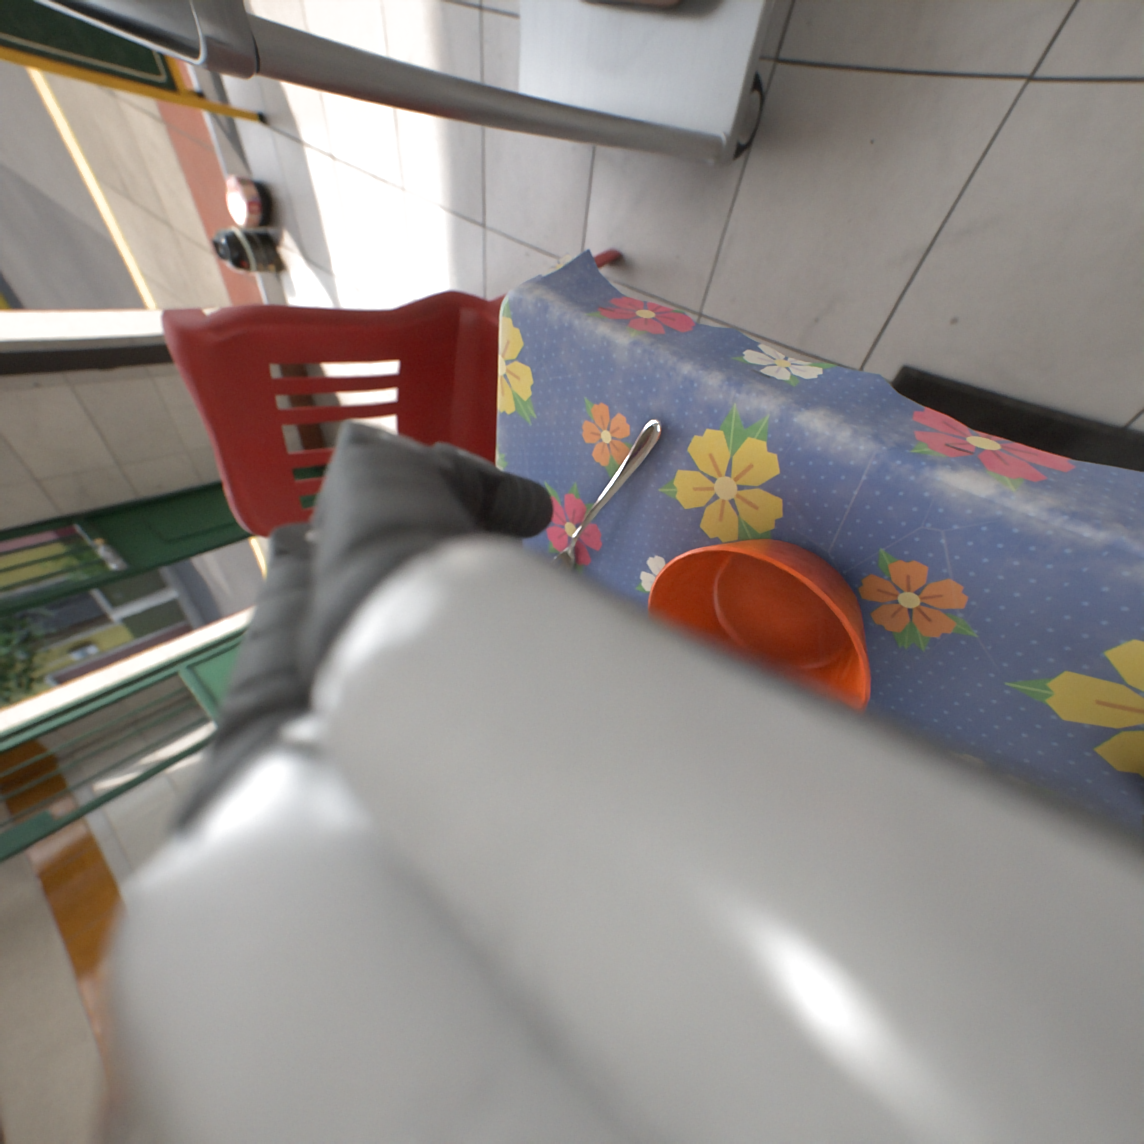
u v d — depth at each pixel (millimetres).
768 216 866
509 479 126
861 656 211
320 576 55
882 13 709
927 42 694
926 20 689
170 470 2137
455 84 440
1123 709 210
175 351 638
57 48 1438
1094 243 672
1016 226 703
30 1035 1907
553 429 347
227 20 332
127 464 2031
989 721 243
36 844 2258
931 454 218
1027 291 719
